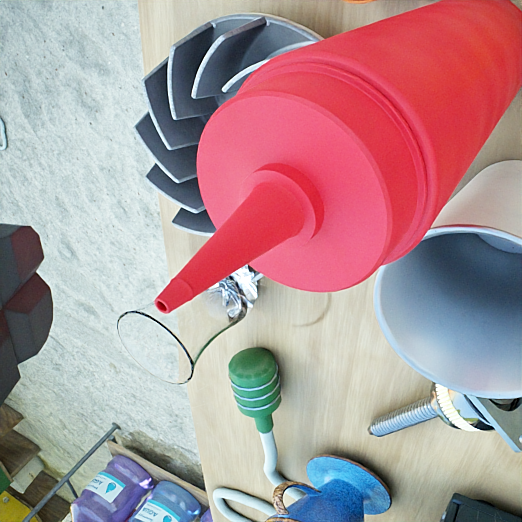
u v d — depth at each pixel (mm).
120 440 2637
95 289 1901
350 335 370
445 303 243
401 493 461
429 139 100
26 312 58
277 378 411
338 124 87
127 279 1780
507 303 251
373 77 96
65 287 1985
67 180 1615
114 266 1769
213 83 254
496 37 166
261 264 112
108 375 2257
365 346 370
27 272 58
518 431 285
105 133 1433
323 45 103
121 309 1904
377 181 90
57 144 1540
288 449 490
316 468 466
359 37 111
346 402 415
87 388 2435
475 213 188
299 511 399
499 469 392
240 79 235
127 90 1318
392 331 213
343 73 96
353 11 246
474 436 381
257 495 576
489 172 243
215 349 443
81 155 1523
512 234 168
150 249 1638
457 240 267
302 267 108
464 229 172
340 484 444
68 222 1737
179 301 73
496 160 261
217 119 95
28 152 1619
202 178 105
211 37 255
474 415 286
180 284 74
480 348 230
